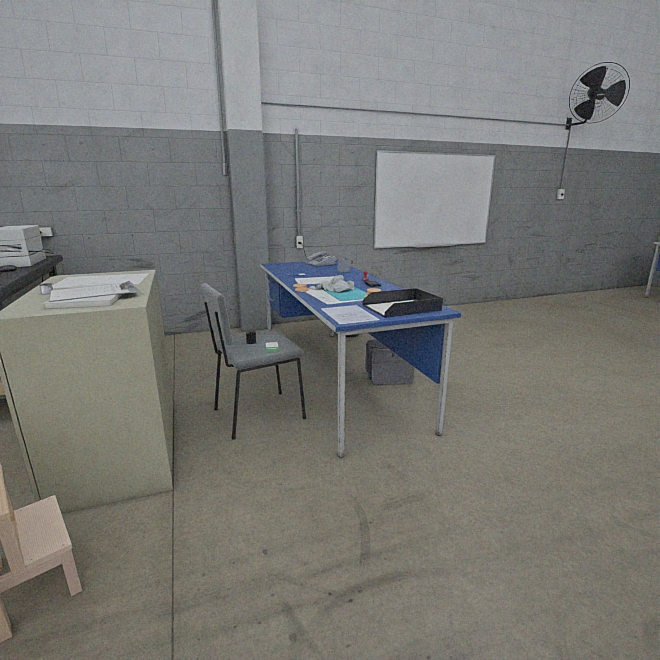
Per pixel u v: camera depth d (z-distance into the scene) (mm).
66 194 3445
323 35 3743
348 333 1977
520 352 3613
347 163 4166
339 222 4322
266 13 3542
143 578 1492
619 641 1270
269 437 2365
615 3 4649
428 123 4327
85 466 1769
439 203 4635
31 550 1352
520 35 4380
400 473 2059
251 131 3645
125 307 1650
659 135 5456
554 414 2600
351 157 4162
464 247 4935
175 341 3896
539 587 1454
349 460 2161
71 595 1421
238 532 1700
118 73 3320
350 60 3885
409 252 4705
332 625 1329
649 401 2754
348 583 1475
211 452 2228
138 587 1457
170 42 3375
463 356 3528
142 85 3398
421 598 1418
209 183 3793
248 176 3748
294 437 2365
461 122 4449
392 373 2998
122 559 1570
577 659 1222
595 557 1572
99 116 3362
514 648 1256
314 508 1831
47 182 3376
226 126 3672
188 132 3614
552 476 2029
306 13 3644
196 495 1909
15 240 2831
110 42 3242
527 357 3503
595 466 2101
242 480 2010
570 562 1552
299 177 4049
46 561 1339
